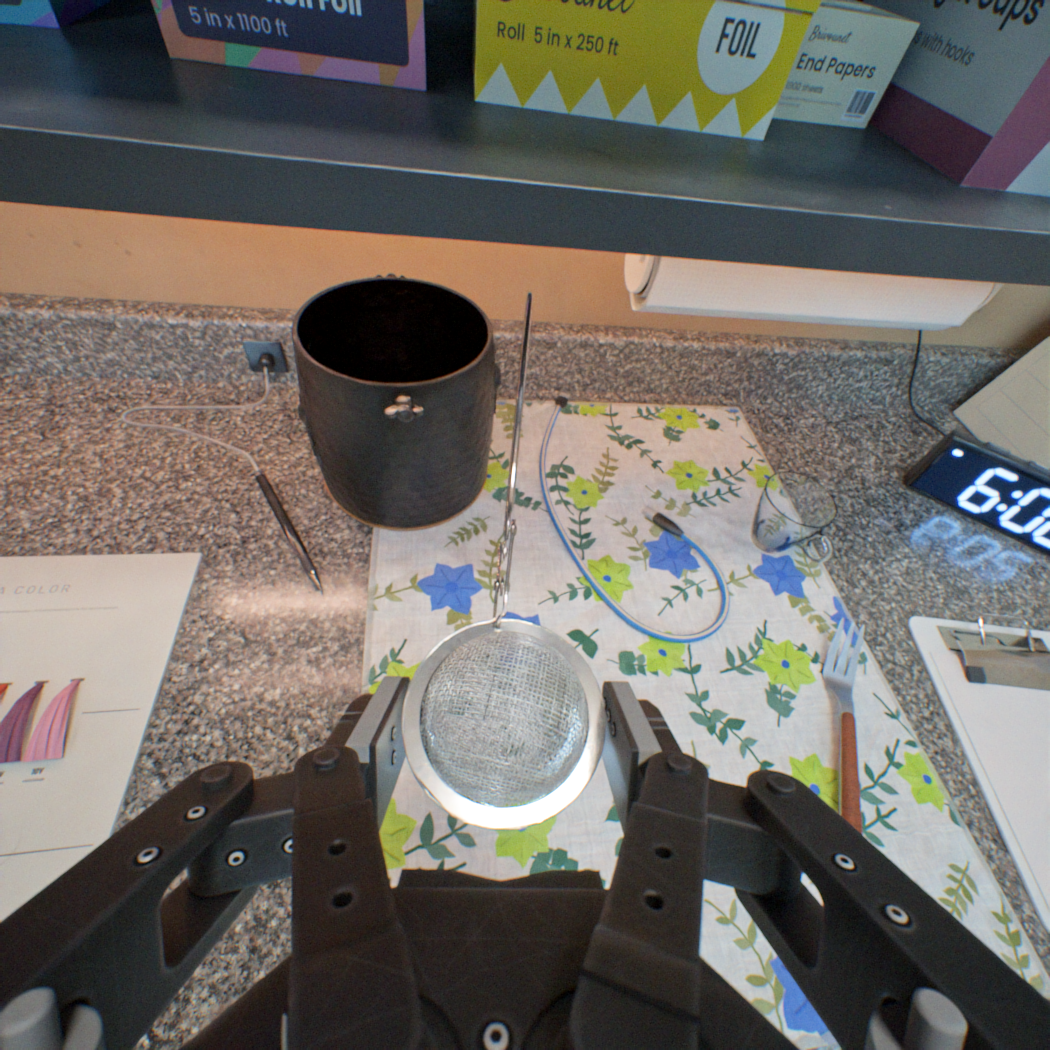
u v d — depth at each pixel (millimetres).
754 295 374
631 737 115
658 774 101
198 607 382
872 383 636
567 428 554
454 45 280
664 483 522
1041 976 307
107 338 482
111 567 389
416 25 206
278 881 290
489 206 178
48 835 288
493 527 461
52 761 309
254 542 422
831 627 441
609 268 509
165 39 199
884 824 348
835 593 464
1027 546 535
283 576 406
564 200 180
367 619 392
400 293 422
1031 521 520
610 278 517
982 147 227
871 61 259
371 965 55
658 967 55
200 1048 54
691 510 504
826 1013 79
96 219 427
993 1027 58
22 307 456
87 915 67
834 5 252
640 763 111
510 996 60
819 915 93
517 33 207
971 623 460
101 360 499
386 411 326
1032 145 226
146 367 510
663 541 476
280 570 409
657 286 360
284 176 165
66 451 454
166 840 80
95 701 332
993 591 491
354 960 55
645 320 559
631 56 216
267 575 405
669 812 84
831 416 633
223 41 202
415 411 331
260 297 492
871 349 603
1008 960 310
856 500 545
